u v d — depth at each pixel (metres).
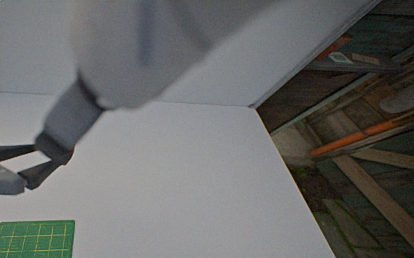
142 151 0.630
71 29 0.065
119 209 0.511
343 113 1.446
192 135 0.673
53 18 0.507
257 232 0.477
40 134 0.117
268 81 0.640
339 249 1.136
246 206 0.517
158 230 0.479
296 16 0.452
